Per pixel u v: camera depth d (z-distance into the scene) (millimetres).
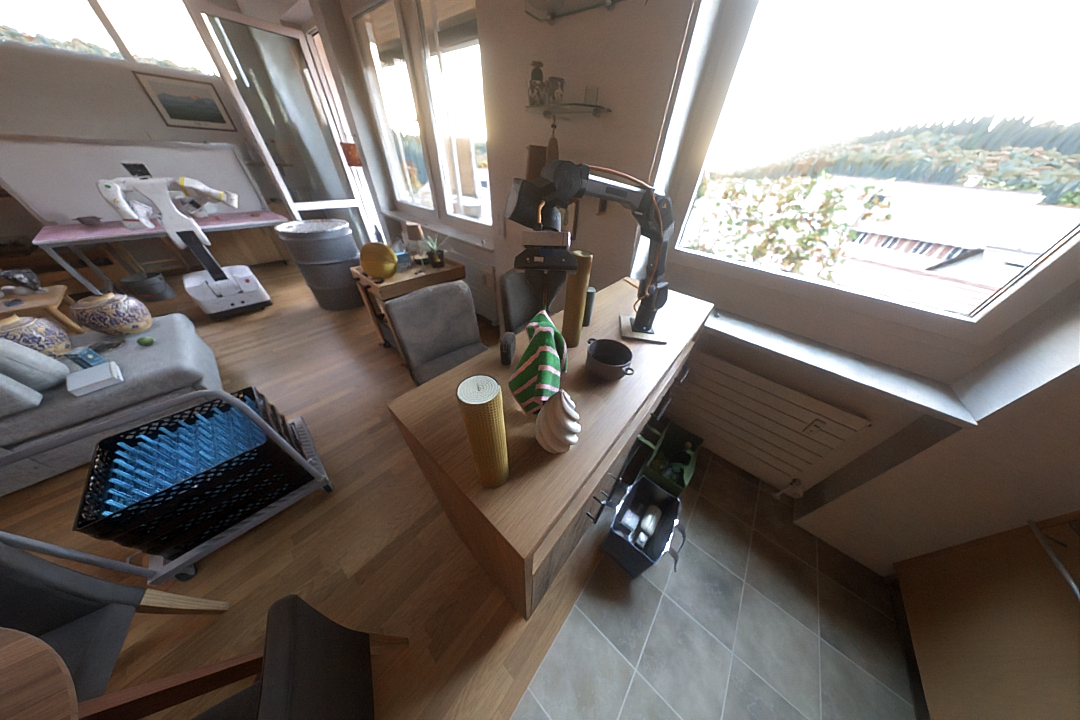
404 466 1548
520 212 479
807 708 917
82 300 1567
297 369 2138
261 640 957
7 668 430
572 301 709
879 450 1143
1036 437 769
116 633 687
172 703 620
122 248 2940
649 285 842
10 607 587
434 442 517
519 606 844
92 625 664
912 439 1018
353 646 661
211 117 3098
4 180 2160
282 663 404
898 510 1088
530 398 538
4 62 2195
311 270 2622
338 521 1292
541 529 407
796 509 1470
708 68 1016
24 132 2374
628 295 1173
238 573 1103
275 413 1359
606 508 1439
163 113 2854
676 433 1549
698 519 1422
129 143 2513
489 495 443
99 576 1056
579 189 505
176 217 2326
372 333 2626
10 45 2247
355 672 629
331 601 1059
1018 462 814
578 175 480
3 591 570
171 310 2720
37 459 1252
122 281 2641
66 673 435
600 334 887
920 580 1059
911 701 942
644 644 1026
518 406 607
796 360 1064
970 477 901
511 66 1271
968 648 837
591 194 528
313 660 469
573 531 763
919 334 982
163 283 2857
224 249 3388
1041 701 667
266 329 2559
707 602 1142
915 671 979
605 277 1494
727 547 1320
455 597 1101
